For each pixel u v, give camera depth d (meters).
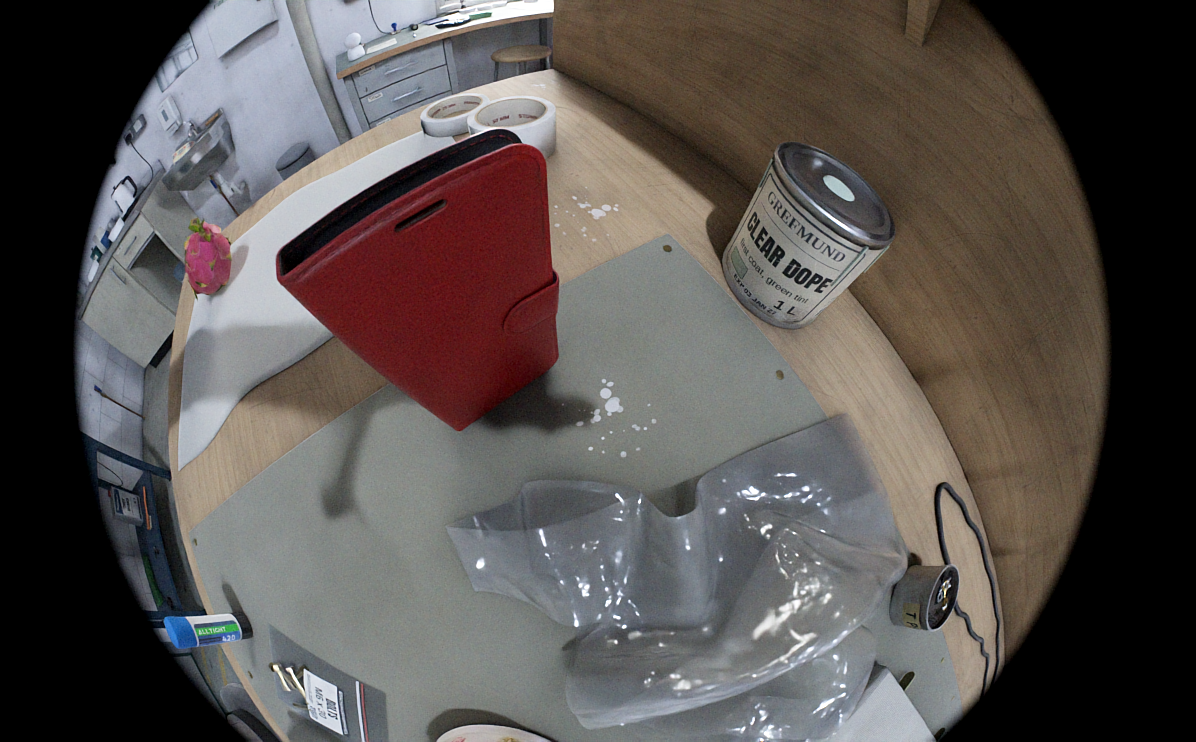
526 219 0.107
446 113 0.389
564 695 0.138
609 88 0.415
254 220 0.302
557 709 0.133
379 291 0.086
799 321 0.252
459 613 0.159
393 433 0.204
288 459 0.185
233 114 0.780
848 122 0.192
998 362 0.148
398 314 0.099
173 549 0.540
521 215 0.104
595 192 0.317
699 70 0.283
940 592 0.119
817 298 0.220
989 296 0.143
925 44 0.081
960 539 0.174
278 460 0.183
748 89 0.254
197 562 0.118
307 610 0.137
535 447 0.209
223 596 0.114
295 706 0.081
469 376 0.162
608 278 0.266
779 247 0.206
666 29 0.271
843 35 0.137
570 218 0.299
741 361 0.243
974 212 0.129
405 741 0.100
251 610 0.120
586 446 0.211
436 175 0.079
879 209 0.178
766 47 0.204
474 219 0.092
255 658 0.096
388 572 0.164
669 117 0.367
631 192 0.320
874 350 0.262
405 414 0.211
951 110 0.101
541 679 0.143
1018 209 0.086
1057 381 0.081
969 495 0.194
